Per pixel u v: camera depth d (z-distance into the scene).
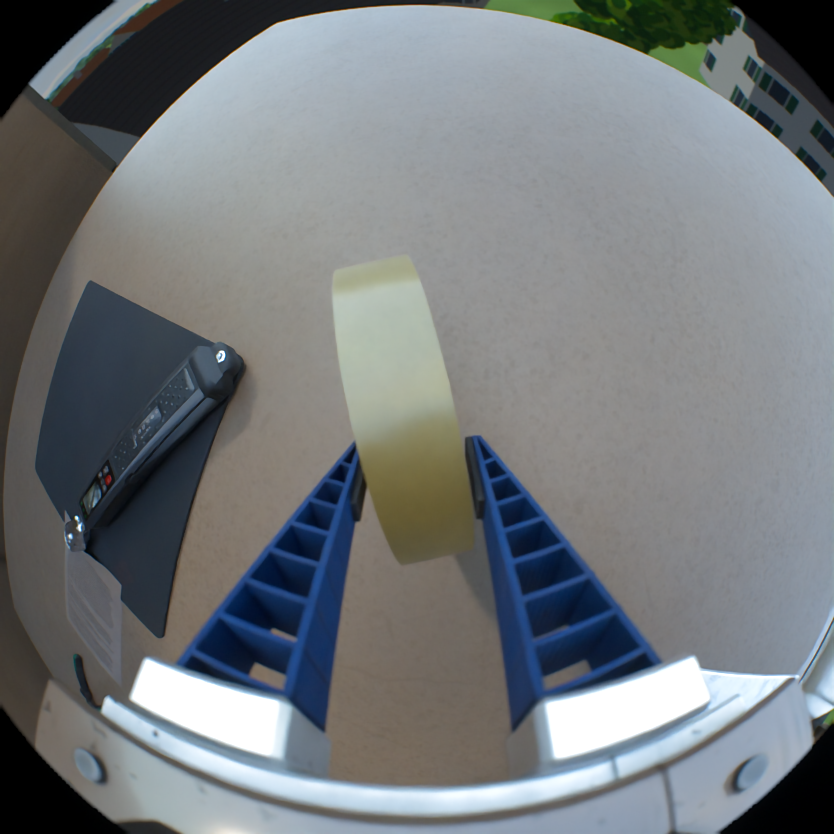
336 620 0.068
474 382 0.241
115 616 0.255
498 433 0.234
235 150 0.313
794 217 0.215
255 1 3.726
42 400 0.317
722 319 0.221
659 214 0.239
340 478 0.105
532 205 0.254
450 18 0.325
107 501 0.232
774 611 0.175
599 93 0.267
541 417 0.232
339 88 0.309
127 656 0.248
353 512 0.092
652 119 0.254
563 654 0.052
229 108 0.339
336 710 0.219
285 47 0.362
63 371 0.307
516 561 0.065
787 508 0.190
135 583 0.252
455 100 0.282
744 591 0.188
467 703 0.209
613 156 0.252
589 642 0.053
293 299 0.267
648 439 0.220
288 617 0.061
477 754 0.199
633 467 0.219
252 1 3.681
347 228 0.270
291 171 0.291
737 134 0.239
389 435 0.087
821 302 0.201
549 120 0.266
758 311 0.216
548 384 0.234
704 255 0.230
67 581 0.272
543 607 0.059
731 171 0.234
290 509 0.245
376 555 0.233
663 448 0.218
